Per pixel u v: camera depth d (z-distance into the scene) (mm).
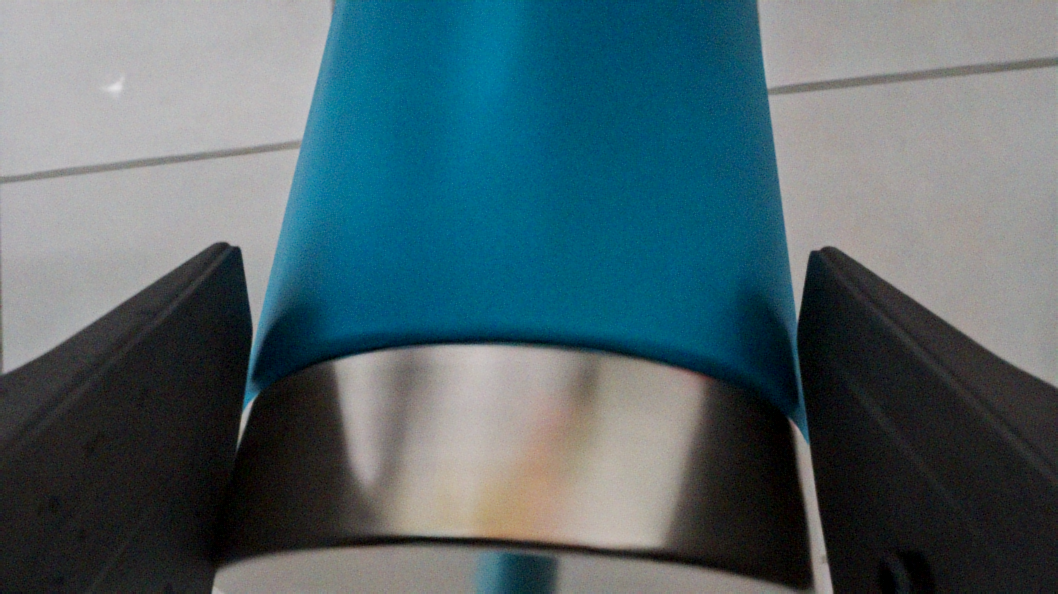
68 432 58
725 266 87
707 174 91
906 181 259
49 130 320
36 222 319
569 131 87
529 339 76
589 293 78
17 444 53
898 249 259
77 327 313
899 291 77
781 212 107
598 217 82
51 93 320
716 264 86
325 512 72
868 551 75
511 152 86
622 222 83
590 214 82
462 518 67
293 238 96
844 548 80
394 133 91
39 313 317
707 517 72
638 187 85
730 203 92
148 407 69
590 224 82
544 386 73
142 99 313
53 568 57
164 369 72
